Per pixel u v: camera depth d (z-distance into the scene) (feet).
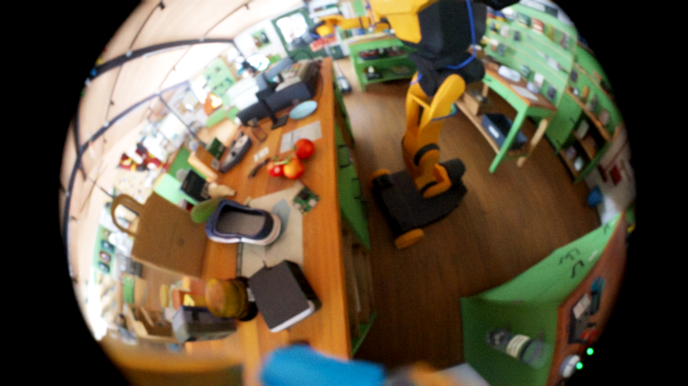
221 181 1.820
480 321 1.743
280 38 9.906
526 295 1.055
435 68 1.098
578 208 1.922
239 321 0.916
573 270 0.506
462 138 4.665
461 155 4.381
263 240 1.090
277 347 0.781
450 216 3.690
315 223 1.166
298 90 1.972
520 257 2.571
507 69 1.942
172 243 0.960
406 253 3.599
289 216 1.250
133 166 2.438
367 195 4.570
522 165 3.557
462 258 3.152
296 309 0.763
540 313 0.566
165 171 3.880
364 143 5.549
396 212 3.476
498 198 3.454
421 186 3.074
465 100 4.271
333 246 1.055
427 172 2.390
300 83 1.878
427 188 3.057
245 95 1.878
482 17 0.455
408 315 2.920
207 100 12.008
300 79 1.873
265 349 0.779
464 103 4.411
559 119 2.193
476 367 1.344
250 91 1.845
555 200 2.597
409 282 3.273
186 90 10.515
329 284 0.942
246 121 2.202
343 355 0.701
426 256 3.437
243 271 1.120
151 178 4.632
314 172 1.400
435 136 1.984
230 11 3.786
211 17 3.183
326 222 1.149
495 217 3.279
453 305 2.724
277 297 0.817
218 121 13.916
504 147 2.944
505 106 4.923
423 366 2.174
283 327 0.731
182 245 1.073
